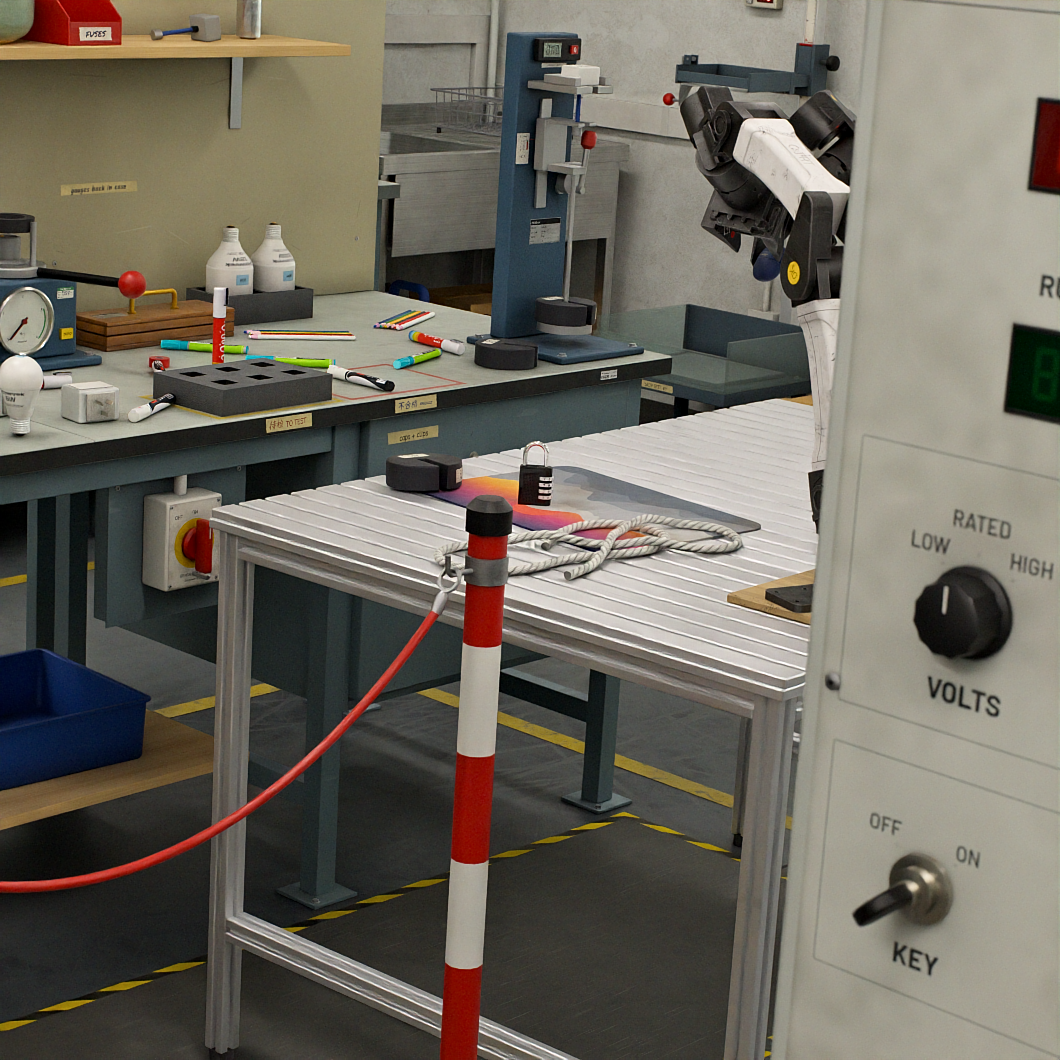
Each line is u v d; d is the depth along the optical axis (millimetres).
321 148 4530
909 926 1071
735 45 6921
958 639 1007
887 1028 1087
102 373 3801
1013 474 1003
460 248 6730
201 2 4261
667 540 3101
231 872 3303
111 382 3741
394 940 3790
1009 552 1010
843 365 1055
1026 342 989
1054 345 980
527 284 4226
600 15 7237
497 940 3813
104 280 3742
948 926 1057
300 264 4553
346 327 4305
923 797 1056
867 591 1061
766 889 2721
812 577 3003
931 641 1016
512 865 4105
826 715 1085
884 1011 1087
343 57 4521
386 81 7243
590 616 2827
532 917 3905
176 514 3523
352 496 3300
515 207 4164
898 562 1048
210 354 3998
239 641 3225
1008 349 996
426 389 3830
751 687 2671
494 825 4287
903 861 1064
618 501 3348
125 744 3891
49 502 4267
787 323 6817
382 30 4577
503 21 7497
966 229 1002
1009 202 986
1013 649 1015
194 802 4308
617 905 3971
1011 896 1033
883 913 1038
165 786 4374
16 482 3339
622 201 7280
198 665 5040
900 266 1026
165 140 4268
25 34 3820
